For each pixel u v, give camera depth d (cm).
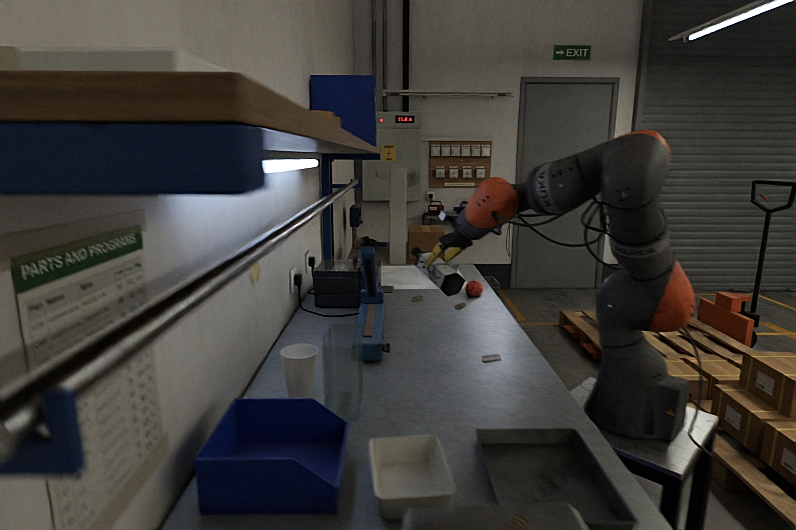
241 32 121.4
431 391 122.0
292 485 79.0
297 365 113.6
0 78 19.7
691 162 494.5
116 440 66.1
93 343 31.1
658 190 108.2
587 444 99.8
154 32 77.0
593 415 142.3
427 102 483.3
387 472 90.2
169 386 82.2
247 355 126.6
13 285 48.3
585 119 489.4
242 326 122.3
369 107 222.3
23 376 49.7
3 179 20.5
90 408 60.4
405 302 196.3
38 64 24.5
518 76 479.7
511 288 523.1
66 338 55.9
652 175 105.4
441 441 100.6
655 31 470.6
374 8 458.4
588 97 485.0
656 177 106.2
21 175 20.5
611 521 78.5
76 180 20.5
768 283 520.7
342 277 185.0
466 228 144.3
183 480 87.8
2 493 47.0
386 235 510.3
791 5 468.0
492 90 465.3
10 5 47.9
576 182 120.0
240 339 120.7
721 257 513.3
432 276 160.0
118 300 66.5
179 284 86.1
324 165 249.7
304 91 208.6
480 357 142.8
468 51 474.1
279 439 99.0
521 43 473.4
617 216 113.1
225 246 109.8
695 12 467.7
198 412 94.6
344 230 383.9
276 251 158.3
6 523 47.5
